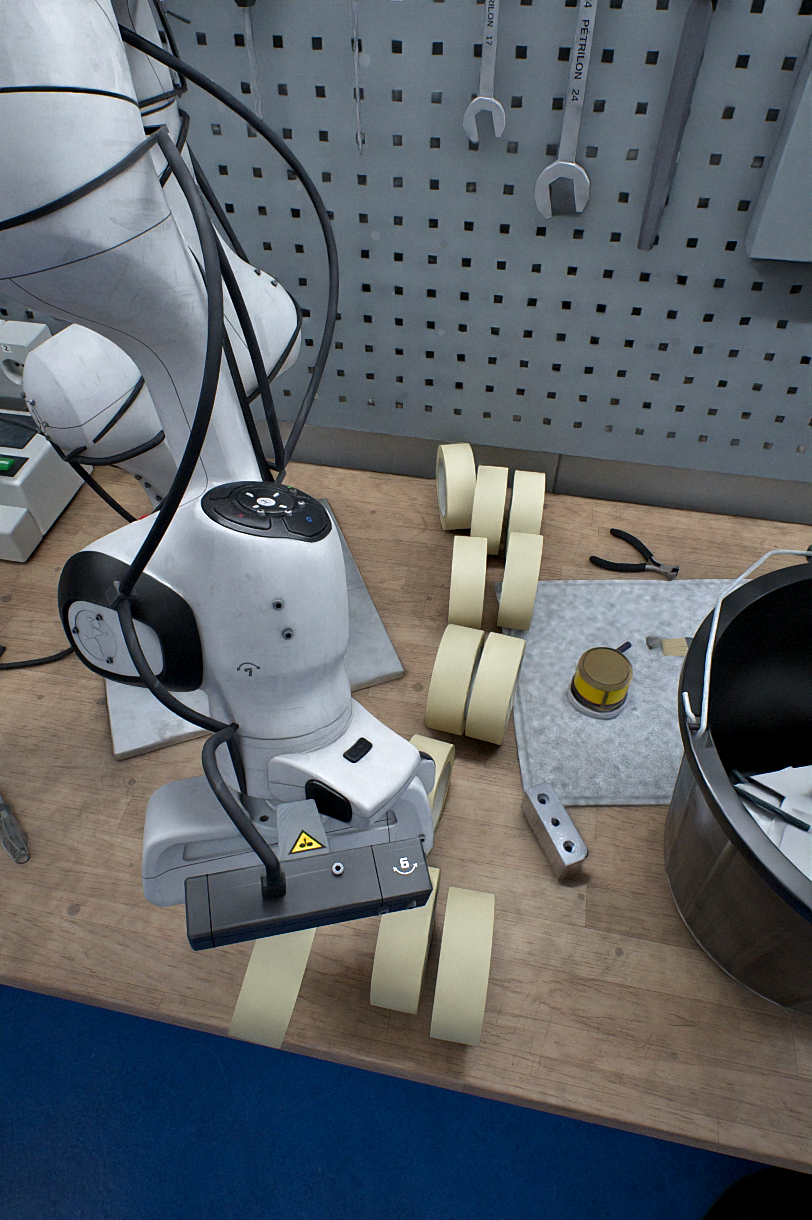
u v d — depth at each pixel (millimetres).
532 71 683
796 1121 585
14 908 698
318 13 683
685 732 508
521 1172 1288
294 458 1174
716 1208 1143
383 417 994
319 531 407
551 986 650
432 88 708
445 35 676
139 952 671
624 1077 605
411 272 843
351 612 918
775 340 818
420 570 982
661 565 971
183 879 499
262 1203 1264
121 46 360
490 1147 1312
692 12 613
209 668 430
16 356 972
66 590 433
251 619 399
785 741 735
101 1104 1358
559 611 928
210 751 380
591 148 783
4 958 669
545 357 886
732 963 609
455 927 575
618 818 752
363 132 748
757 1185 1145
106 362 597
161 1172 1292
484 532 930
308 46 704
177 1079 1383
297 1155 1306
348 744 457
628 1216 1248
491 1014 636
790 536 1019
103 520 1052
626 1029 628
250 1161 1301
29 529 986
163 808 489
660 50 654
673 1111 590
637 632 905
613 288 811
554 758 793
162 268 401
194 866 496
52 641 909
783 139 662
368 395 974
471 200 774
